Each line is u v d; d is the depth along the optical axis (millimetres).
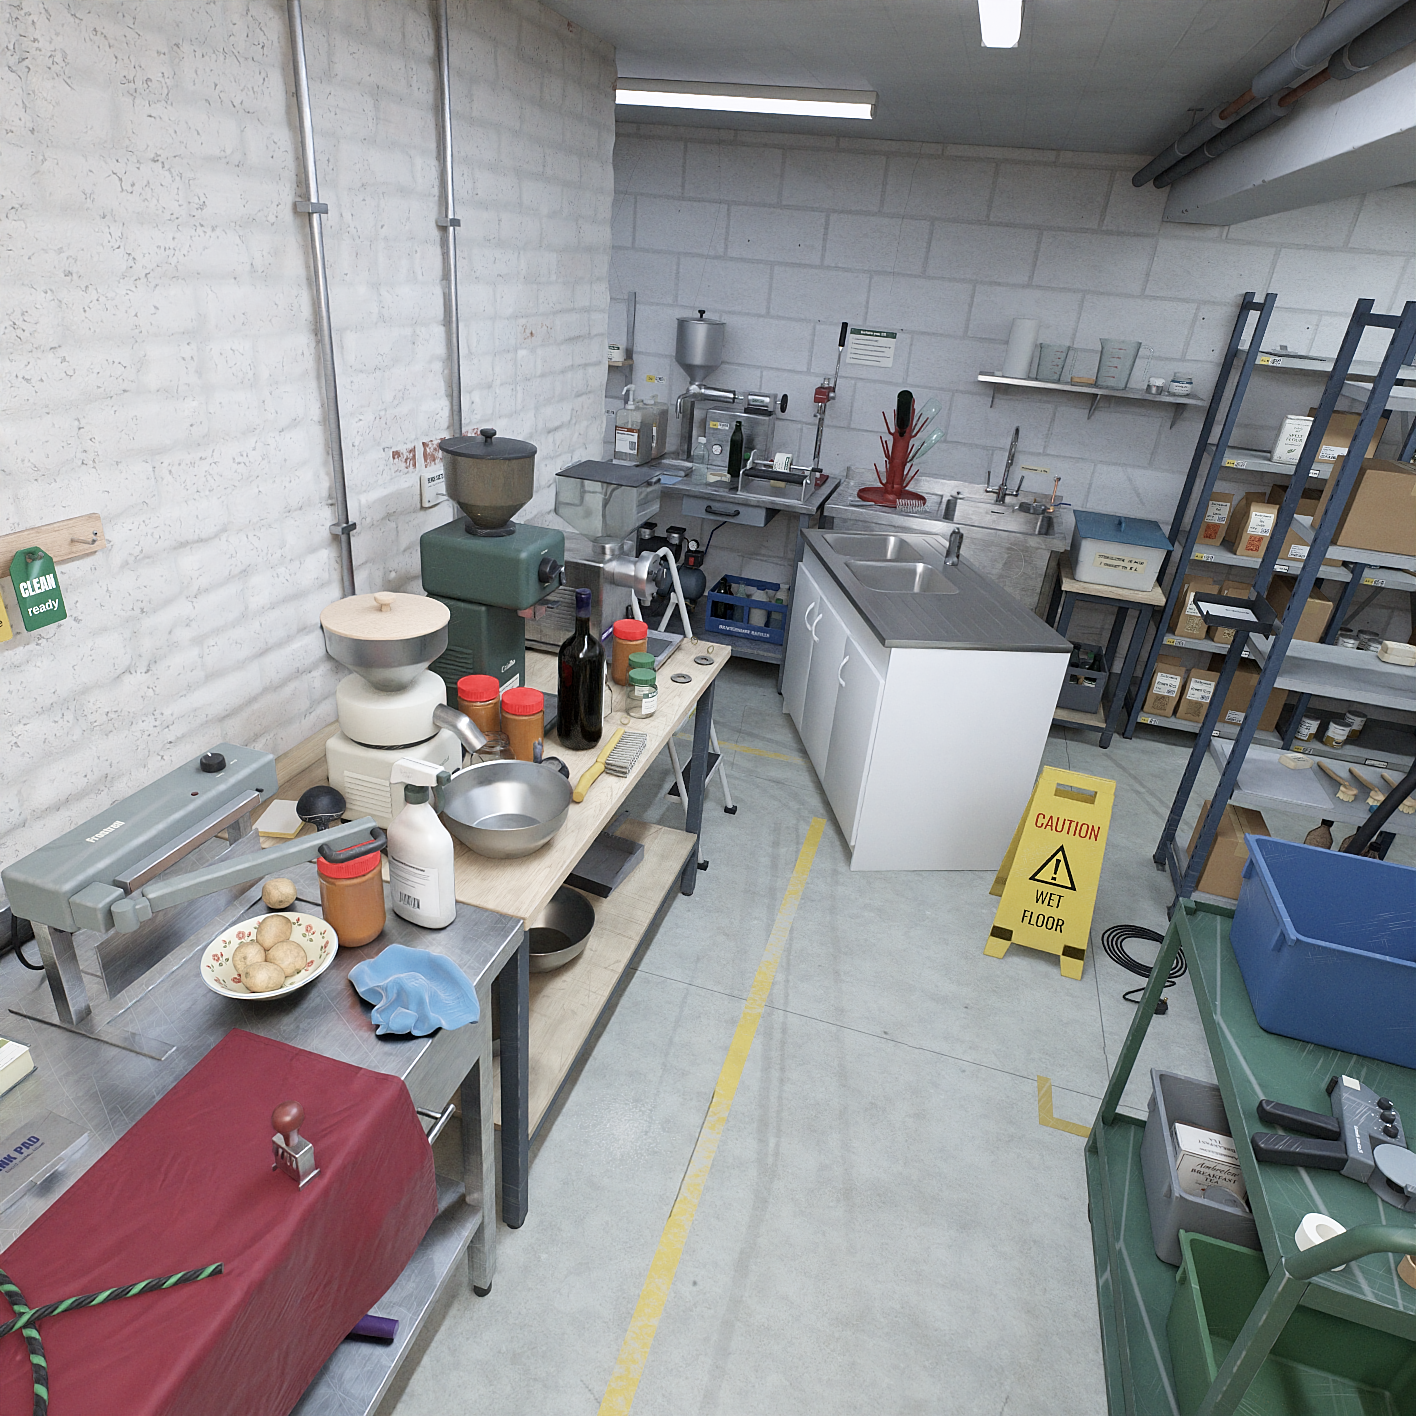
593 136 2557
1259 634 2965
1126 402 4057
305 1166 1008
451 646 1971
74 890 1074
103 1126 1065
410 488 2051
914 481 4420
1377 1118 1291
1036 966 2786
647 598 2393
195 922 1300
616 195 4300
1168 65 2212
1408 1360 1517
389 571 2040
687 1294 1828
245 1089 1122
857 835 3075
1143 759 4079
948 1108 2286
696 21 2202
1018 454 4263
